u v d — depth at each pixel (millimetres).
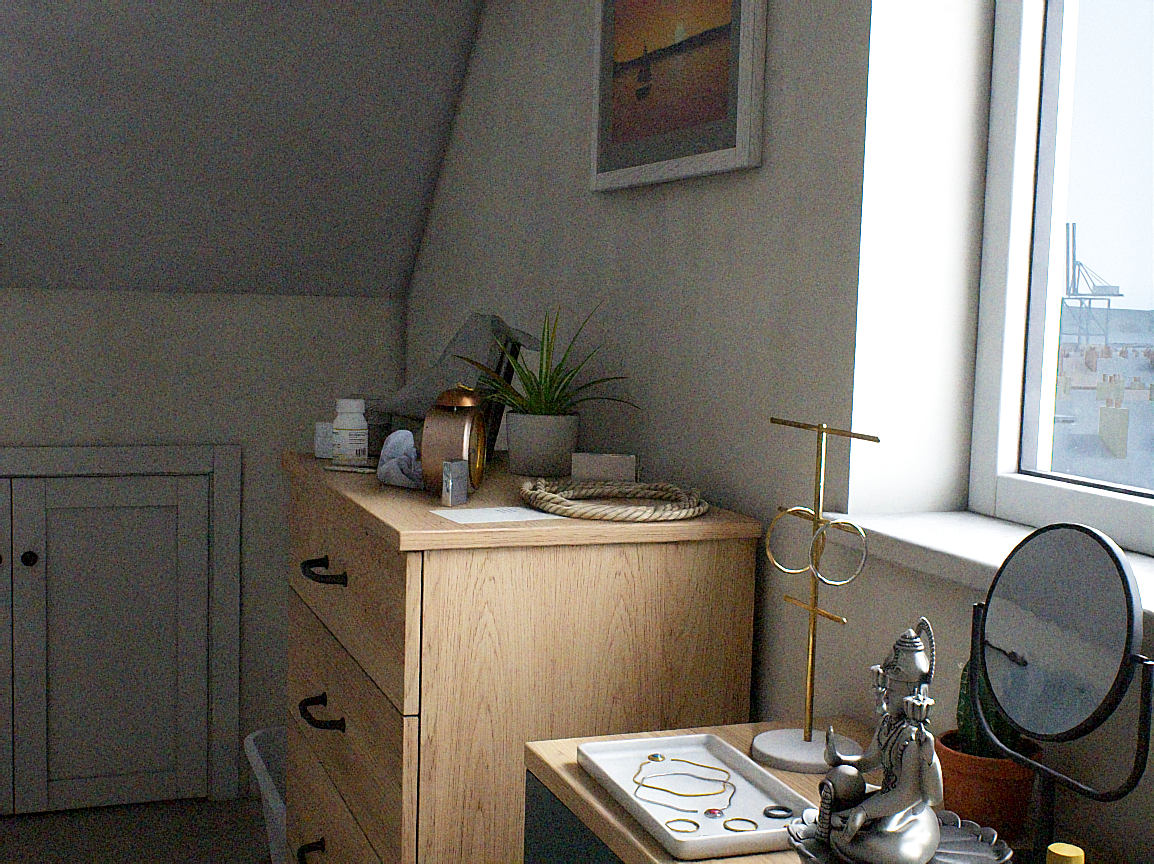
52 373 3207
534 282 2587
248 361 3355
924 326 1610
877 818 1006
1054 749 1279
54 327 3199
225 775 3417
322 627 2072
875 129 1564
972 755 1218
